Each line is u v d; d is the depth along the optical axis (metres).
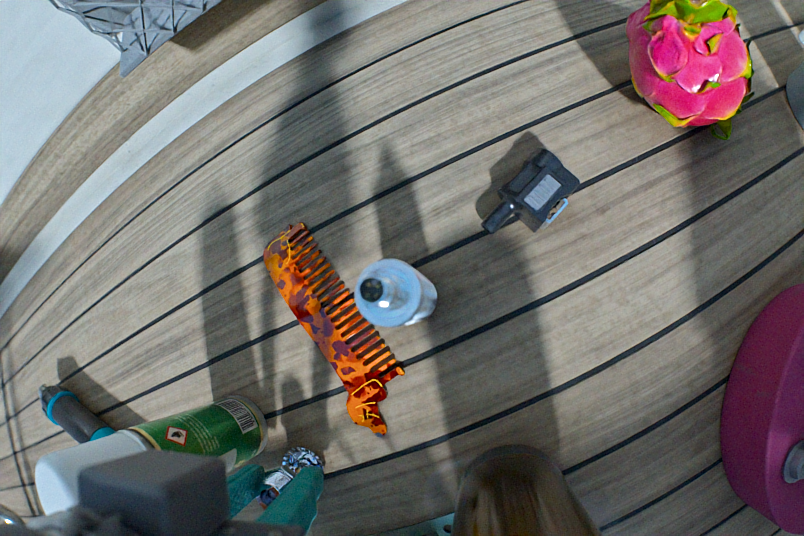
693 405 0.162
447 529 0.180
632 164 0.190
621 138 0.192
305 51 0.248
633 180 0.188
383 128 0.224
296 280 0.217
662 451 0.162
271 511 0.113
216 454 0.159
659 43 0.122
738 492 0.136
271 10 0.221
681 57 0.118
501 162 0.205
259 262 0.229
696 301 0.170
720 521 0.143
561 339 0.185
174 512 0.059
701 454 0.155
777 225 0.161
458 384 0.192
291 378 0.213
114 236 0.268
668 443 0.162
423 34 0.229
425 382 0.196
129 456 0.076
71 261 0.280
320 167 0.229
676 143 0.184
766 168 0.167
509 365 0.188
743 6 0.180
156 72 0.218
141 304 0.248
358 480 0.195
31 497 0.269
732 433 0.141
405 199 0.214
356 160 0.224
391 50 0.232
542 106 0.205
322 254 0.219
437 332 0.199
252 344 0.222
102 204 0.278
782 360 0.118
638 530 0.156
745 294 0.163
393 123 0.223
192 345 0.231
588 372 0.180
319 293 0.213
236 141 0.249
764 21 0.174
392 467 0.193
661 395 0.168
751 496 0.120
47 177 0.233
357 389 0.200
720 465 0.150
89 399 0.251
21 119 0.171
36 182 0.228
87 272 0.270
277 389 0.214
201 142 0.257
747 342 0.153
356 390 0.200
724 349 0.162
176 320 0.237
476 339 0.194
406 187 0.214
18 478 0.280
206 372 0.226
